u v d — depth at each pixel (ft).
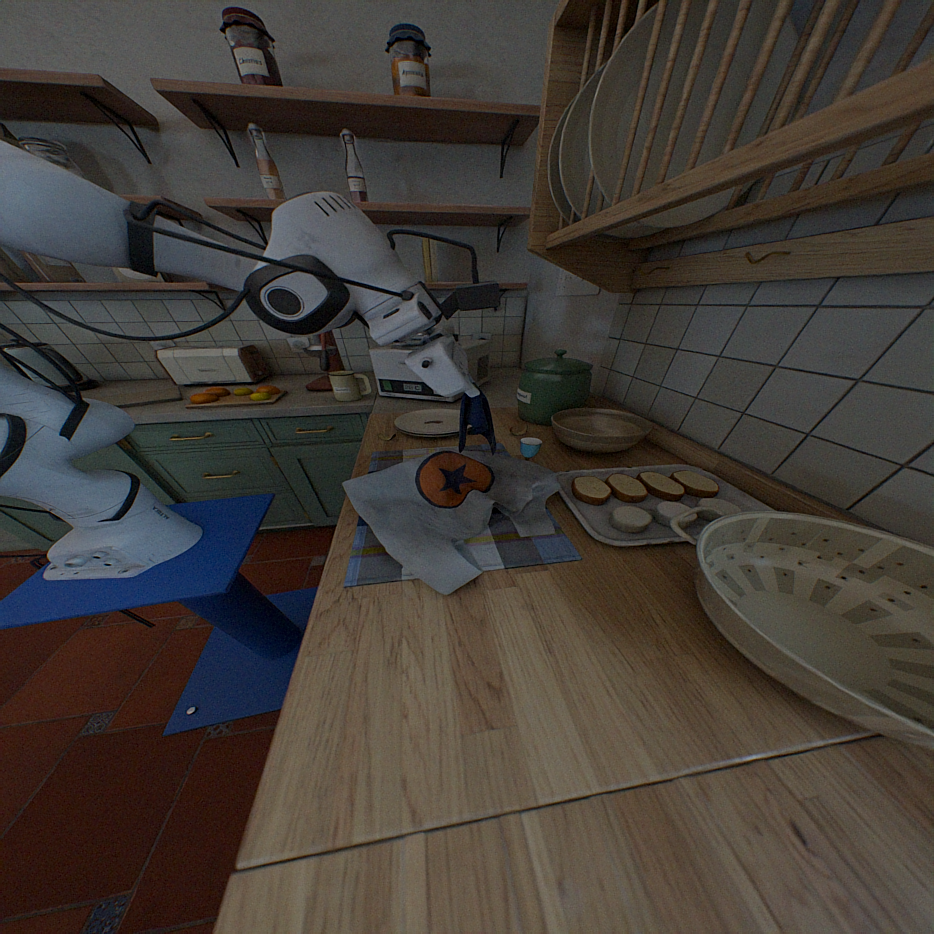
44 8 2.564
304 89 2.611
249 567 4.389
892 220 1.116
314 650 0.966
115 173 3.225
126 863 2.075
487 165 3.570
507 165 3.593
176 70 2.853
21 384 1.361
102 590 1.755
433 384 1.222
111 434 1.661
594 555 1.317
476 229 3.959
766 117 1.305
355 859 0.603
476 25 2.911
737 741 0.760
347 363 4.821
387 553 1.333
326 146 3.299
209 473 3.882
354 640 0.994
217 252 1.254
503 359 5.126
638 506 1.614
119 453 3.453
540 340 4.342
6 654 3.322
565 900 0.560
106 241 1.035
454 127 3.085
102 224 1.002
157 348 4.218
